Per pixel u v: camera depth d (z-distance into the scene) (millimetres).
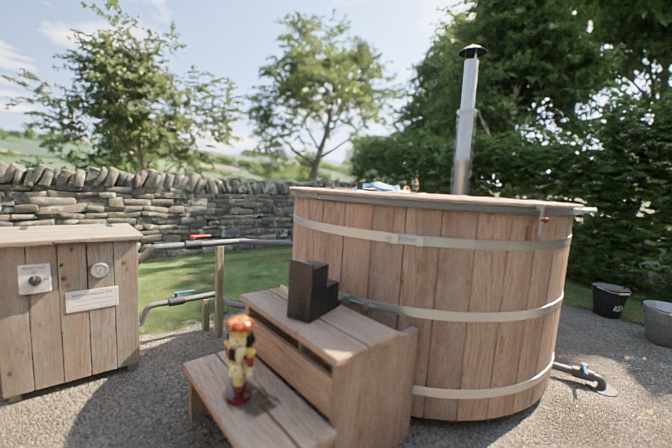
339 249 1445
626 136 3441
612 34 8933
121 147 6305
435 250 1268
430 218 1259
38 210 3228
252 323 1091
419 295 1299
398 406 1238
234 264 3868
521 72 6726
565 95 6473
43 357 1395
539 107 6698
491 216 1246
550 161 4060
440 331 1301
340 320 1237
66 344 1445
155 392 1494
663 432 1398
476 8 6581
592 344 2247
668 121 3308
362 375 1066
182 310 2438
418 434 1331
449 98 6501
